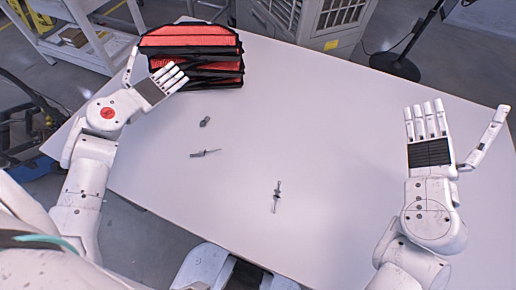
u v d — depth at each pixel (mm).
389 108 784
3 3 1503
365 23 1248
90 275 98
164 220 1291
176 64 670
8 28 2326
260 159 657
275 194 601
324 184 620
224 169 636
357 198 601
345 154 675
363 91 825
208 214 566
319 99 793
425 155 407
